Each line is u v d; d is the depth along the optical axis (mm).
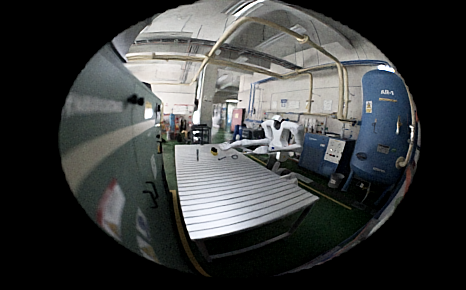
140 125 535
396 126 862
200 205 604
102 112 193
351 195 1533
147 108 653
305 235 884
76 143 102
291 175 1590
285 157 1466
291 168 2804
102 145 200
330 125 2777
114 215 154
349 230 761
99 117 183
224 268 459
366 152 1310
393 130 909
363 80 1288
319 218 1137
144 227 287
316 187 1925
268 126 1591
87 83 100
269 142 1640
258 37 2610
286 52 3379
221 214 548
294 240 832
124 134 341
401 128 799
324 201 1491
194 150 1631
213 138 5883
